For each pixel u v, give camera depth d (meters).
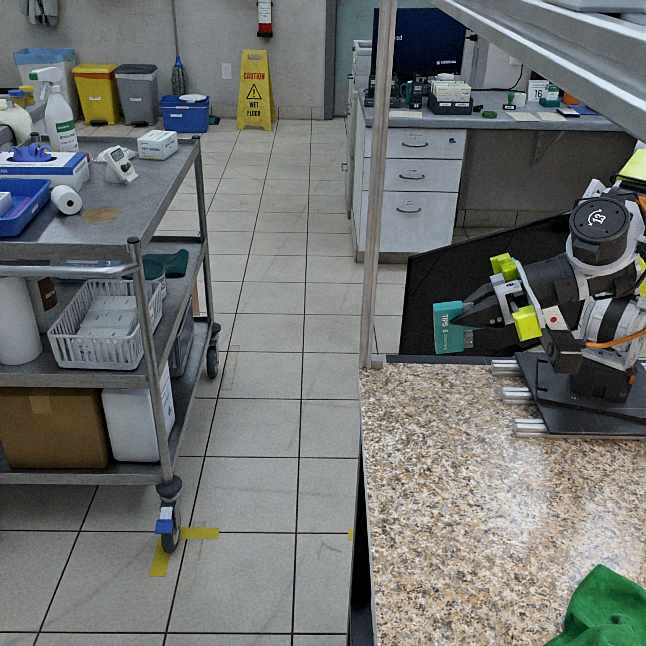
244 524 1.796
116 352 1.508
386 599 0.701
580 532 0.787
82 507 1.836
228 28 5.372
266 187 4.192
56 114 1.771
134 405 1.583
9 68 5.524
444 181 2.919
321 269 3.179
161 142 1.810
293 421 2.181
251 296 2.927
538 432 0.932
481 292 0.760
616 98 0.146
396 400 1.003
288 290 2.984
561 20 0.181
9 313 1.454
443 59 3.112
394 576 0.727
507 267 0.743
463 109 2.798
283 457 2.032
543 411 0.946
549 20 0.191
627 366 0.915
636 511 0.818
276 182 4.281
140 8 5.288
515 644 0.660
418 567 0.738
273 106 5.594
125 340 1.461
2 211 1.445
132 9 5.292
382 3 0.786
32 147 1.591
